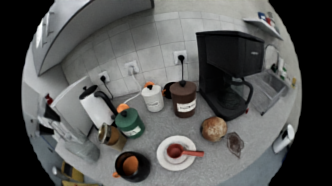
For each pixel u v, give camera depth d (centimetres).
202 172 17.1
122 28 40.5
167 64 55.4
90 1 9.5
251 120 24.1
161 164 21.4
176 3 33.6
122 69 55.3
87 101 28.9
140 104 52.4
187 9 35.8
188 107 33.4
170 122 37.3
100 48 45.3
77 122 30.3
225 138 23.9
